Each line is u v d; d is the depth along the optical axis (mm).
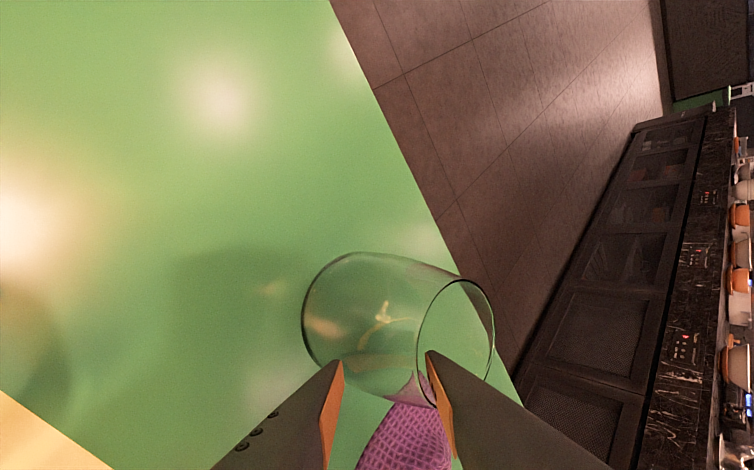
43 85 138
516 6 1865
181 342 170
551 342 1766
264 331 199
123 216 155
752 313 1656
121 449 154
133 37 159
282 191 207
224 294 184
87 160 147
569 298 1967
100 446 149
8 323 131
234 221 188
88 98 148
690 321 1483
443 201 1411
